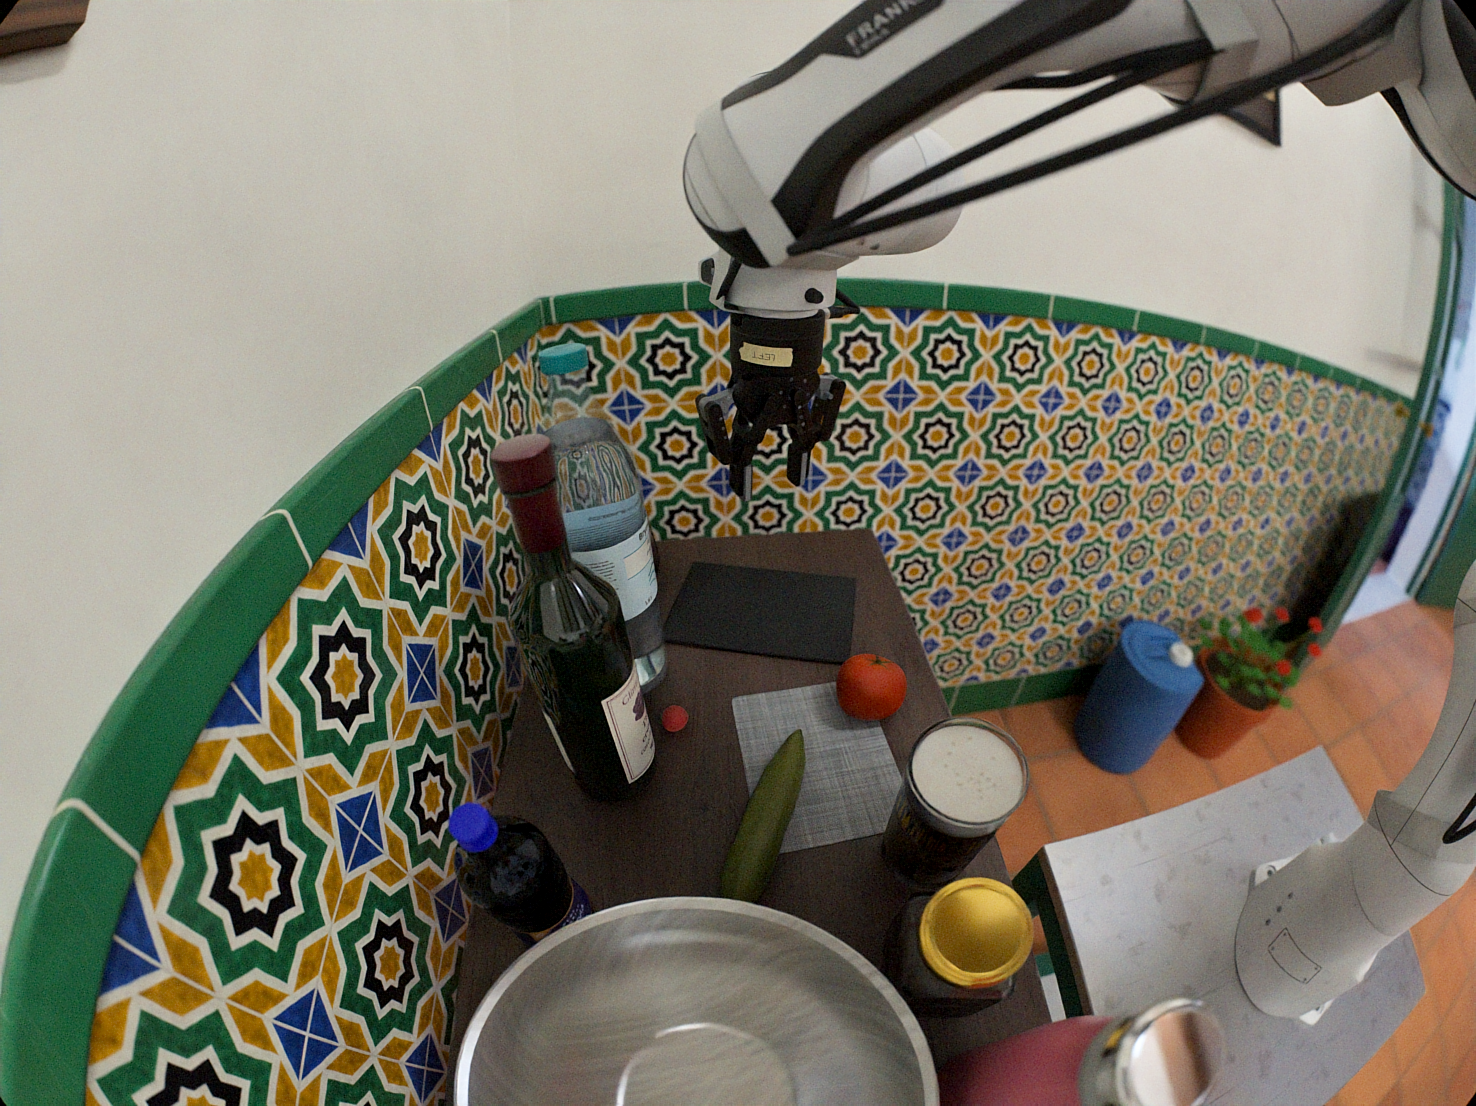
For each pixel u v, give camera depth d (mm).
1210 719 1092
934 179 180
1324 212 571
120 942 82
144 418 149
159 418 159
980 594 1145
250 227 197
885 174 231
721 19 518
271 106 175
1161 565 1136
